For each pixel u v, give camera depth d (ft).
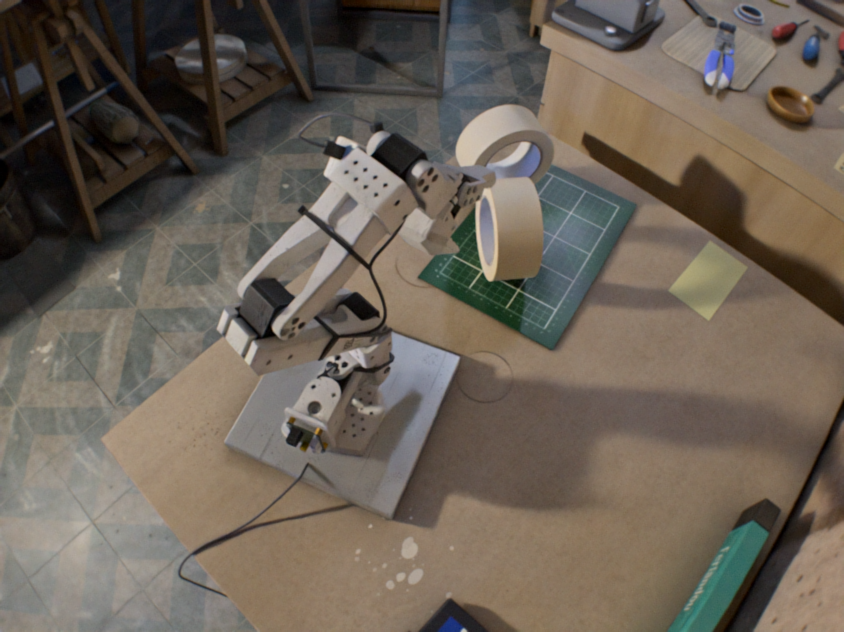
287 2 8.263
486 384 2.062
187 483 1.854
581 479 1.881
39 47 4.262
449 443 1.945
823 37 2.895
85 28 4.480
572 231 2.425
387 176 1.251
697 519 1.803
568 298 2.245
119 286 5.456
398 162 1.274
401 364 2.038
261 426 1.909
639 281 2.309
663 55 2.637
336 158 1.530
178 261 5.619
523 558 1.747
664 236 2.439
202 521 1.789
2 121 6.902
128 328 5.206
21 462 4.487
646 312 2.231
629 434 1.964
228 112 6.353
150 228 5.847
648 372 2.092
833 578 1.297
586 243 2.393
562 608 1.665
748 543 1.604
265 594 1.678
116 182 5.748
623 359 2.120
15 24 6.556
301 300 1.253
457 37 7.733
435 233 1.509
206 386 2.041
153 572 4.082
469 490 1.861
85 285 5.461
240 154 6.428
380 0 7.887
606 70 2.667
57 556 4.096
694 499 1.840
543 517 1.815
